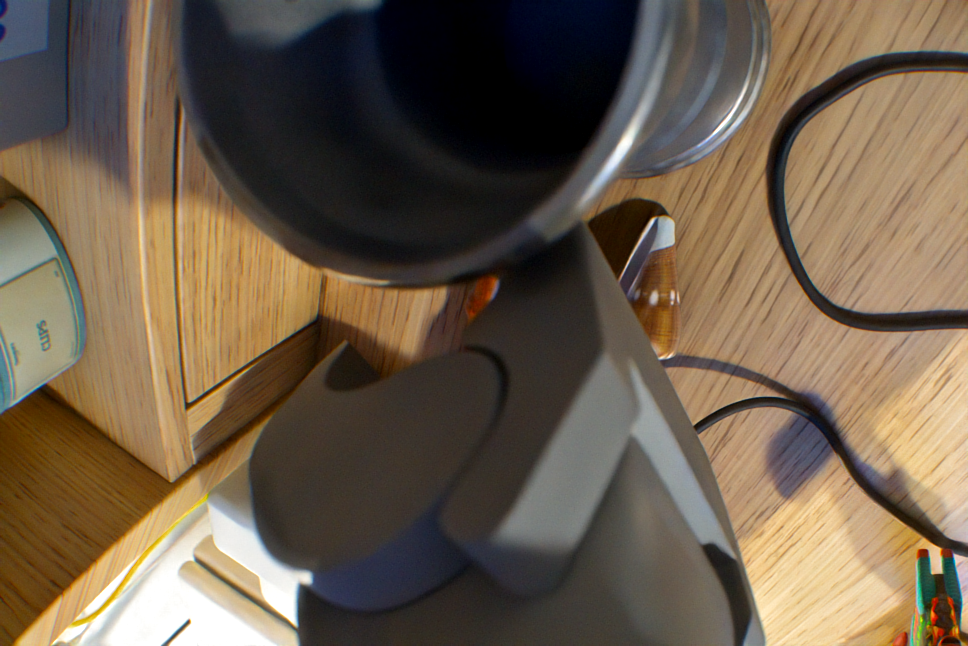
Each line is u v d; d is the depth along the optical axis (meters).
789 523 0.260
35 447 0.204
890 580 0.260
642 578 0.077
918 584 0.225
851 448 0.227
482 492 0.068
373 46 0.107
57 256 0.153
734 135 0.169
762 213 0.183
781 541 0.268
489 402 0.079
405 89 0.118
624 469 0.082
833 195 0.171
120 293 0.162
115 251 0.150
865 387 0.209
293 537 0.084
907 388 0.203
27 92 0.100
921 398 0.204
